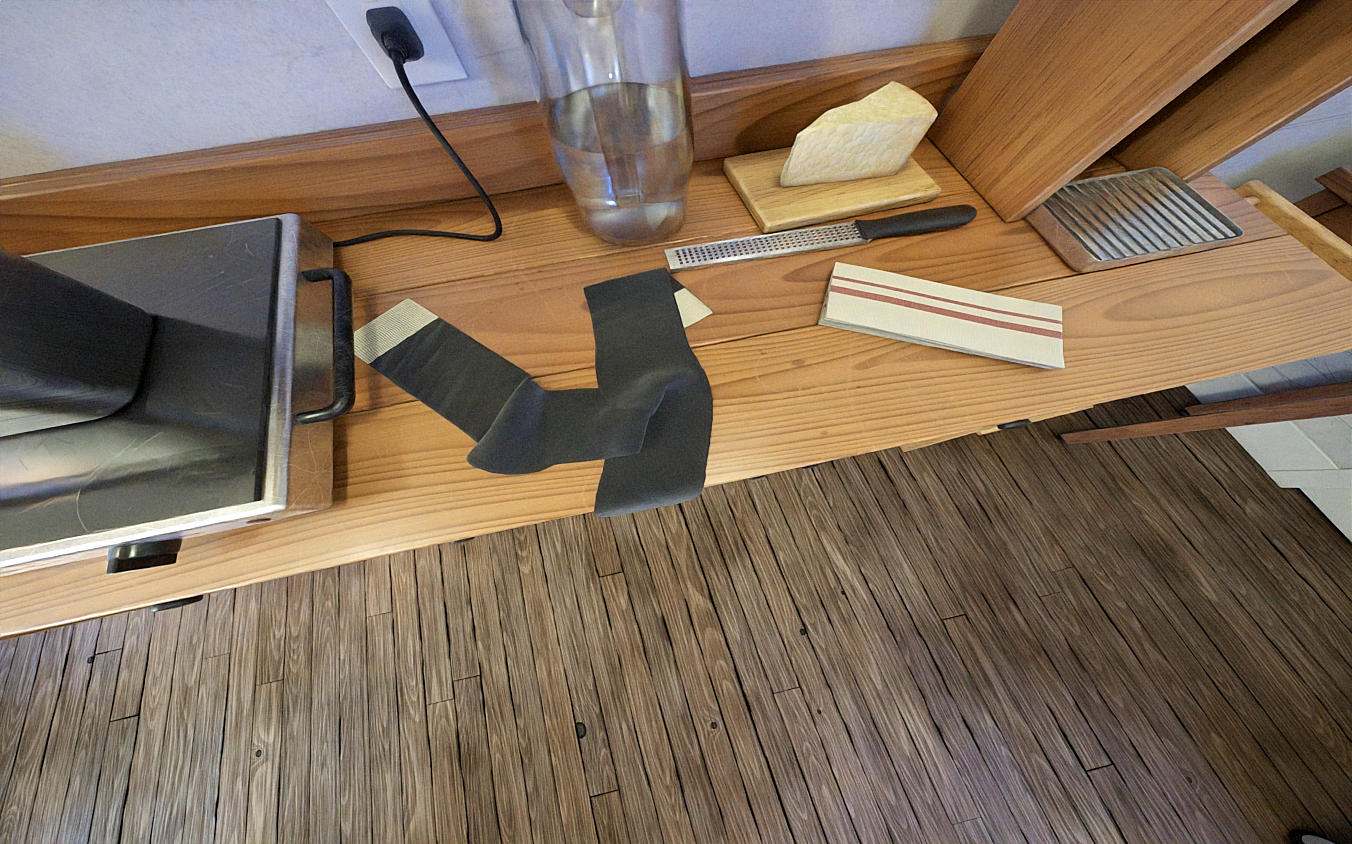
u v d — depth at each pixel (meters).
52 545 0.205
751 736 0.905
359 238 0.341
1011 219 0.336
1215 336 0.295
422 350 0.300
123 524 0.206
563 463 0.264
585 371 0.293
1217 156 0.310
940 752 0.888
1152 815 0.840
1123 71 0.241
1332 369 0.956
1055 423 1.183
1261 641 0.958
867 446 0.267
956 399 0.279
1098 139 0.263
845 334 0.301
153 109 0.267
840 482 1.126
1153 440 1.157
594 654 0.973
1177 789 0.856
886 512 1.092
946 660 0.955
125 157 0.292
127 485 0.214
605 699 0.937
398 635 0.997
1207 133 0.311
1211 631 0.968
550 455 0.266
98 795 0.885
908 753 0.888
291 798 0.877
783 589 1.022
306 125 0.296
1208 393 1.175
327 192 0.328
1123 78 0.242
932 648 0.965
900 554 1.049
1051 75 0.276
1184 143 0.325
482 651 0.980
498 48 0.273
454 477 0.264
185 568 0.245
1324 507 1.057
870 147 0.313
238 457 0.219
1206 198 0.349
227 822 0.864
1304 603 0.988
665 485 0.256
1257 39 0.276
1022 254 0.328
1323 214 0.622
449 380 0.290
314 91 0.276
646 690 0.943
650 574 1.042
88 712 0.946
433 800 0.872
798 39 0.309
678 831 0.844
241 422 0.227
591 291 0.308
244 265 0.273
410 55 0.245
